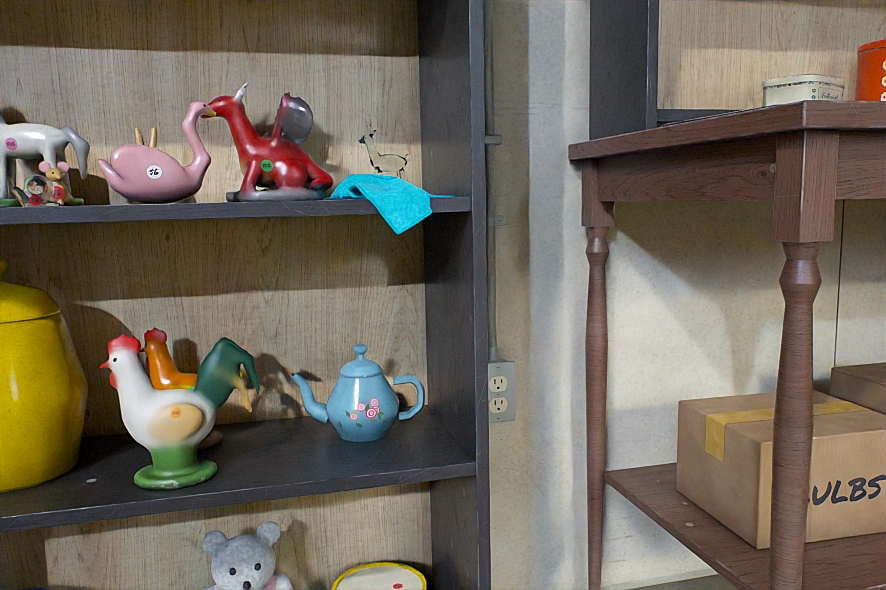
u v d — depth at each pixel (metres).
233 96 1.018
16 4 1.012
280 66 1.110
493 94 1.227
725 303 1.416
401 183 0.944
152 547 1.160
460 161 0.954
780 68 1.352
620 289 1.355
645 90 1.086
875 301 1.505
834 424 1.056
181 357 1.132
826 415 1.099
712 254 1.394
